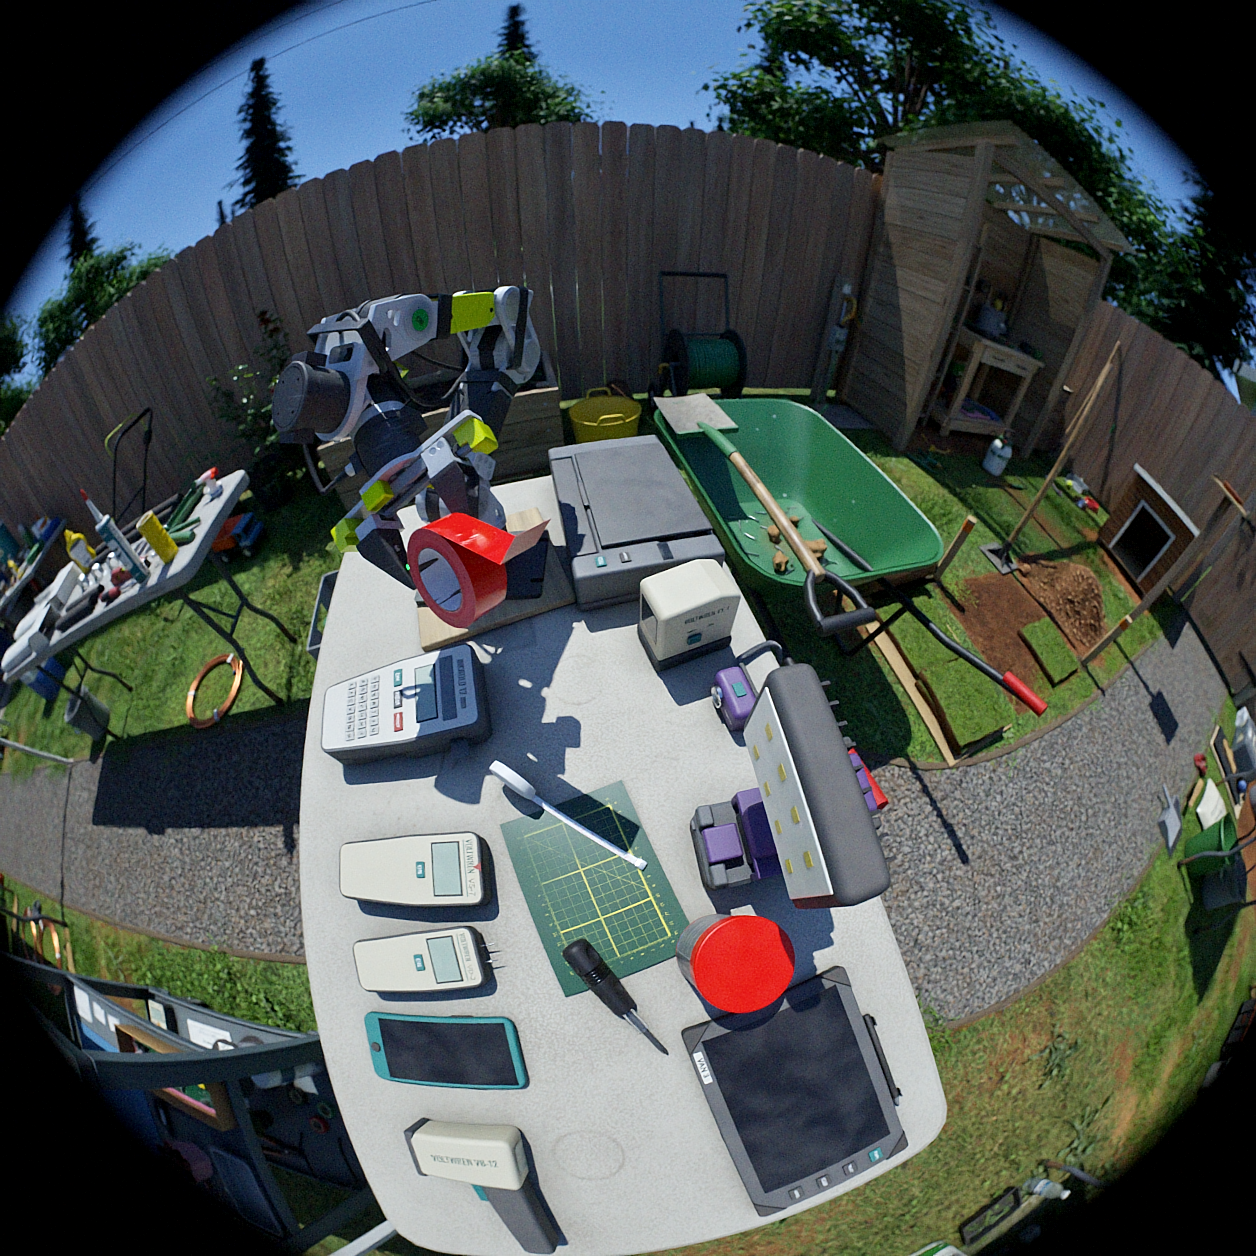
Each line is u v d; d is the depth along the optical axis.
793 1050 0.247
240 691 1.234
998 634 1.487
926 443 2.506
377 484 0.287
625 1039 0.268
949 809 1.073
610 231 1.650
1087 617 1.451
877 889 0.153
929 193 1.183
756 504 1.353
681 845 0.382
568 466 0.639
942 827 1.041
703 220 1.671
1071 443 1.161
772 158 1.351
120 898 0.590
